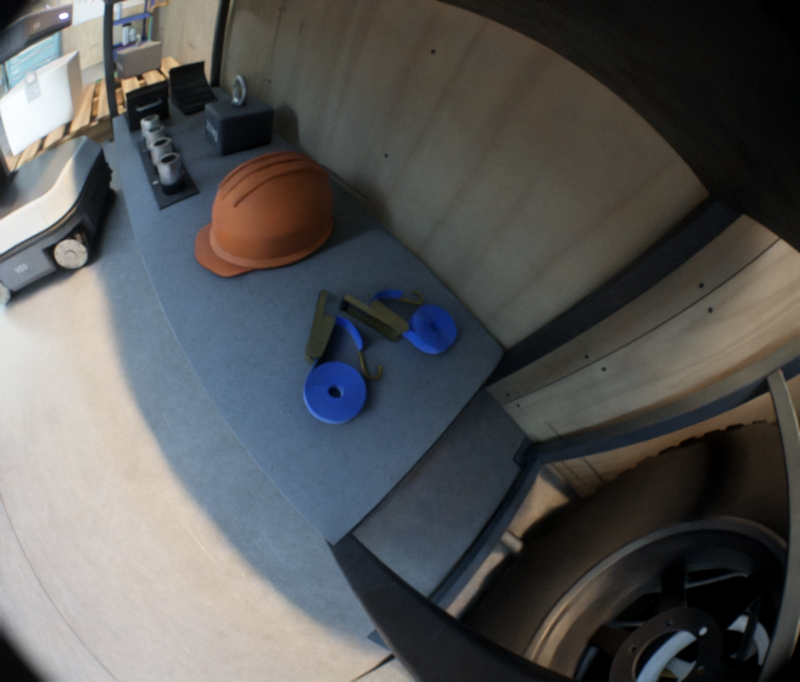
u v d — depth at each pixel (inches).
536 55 9.94
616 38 2.78
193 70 22.36
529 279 19.22
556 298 18.47
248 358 15.06
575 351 19.40
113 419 14.32
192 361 13.56
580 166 12.66
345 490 13.77
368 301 20.00
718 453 9.65
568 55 7.44
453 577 17.17
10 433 7.01
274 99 25.16
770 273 6.55
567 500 26.15
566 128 11.84
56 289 14.61
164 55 40.73
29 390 10.00
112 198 21.40
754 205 3.11
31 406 9.69
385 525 19.44
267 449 13.27
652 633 6.01
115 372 15.85
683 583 7.75
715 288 9.99
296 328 17.07
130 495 12.55
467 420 26.57
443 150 17.84
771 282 6.64
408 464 15.72
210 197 19.00
